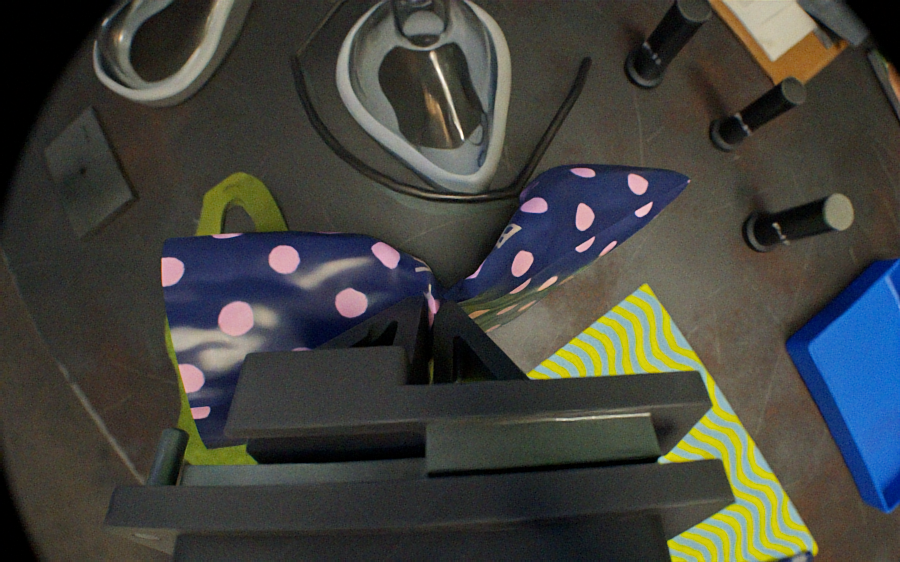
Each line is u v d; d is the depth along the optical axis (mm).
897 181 286
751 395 288
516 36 268
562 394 76
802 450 292
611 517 67
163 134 259
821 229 221
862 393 288
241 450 258
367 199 268
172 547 73
